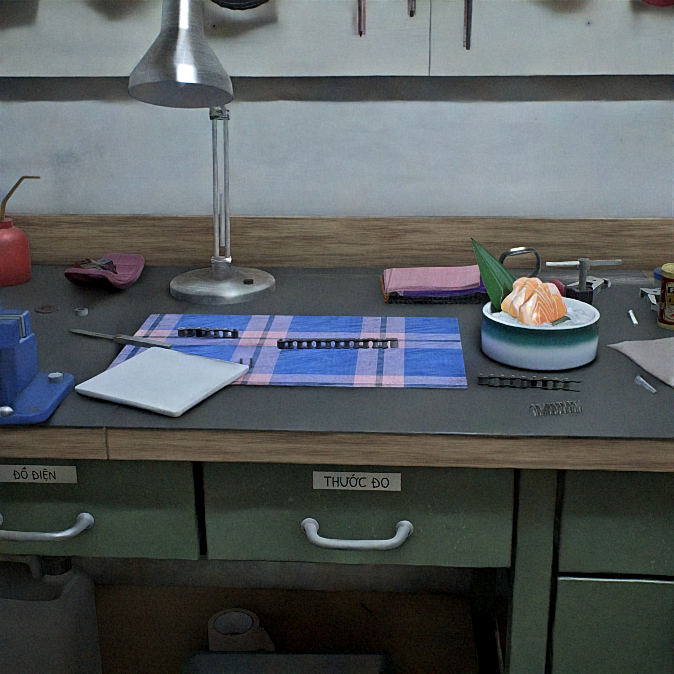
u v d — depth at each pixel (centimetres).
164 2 129.3
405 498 114.2
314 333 140.2
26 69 166.8
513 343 124.9
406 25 160.5
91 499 117.0
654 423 110.6
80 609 150.9
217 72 126.7
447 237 171.3
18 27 164.7
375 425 110.7
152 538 118.1
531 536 115.4
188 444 111.4
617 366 127.4
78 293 160.7
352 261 173.8
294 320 145.8
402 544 116.2
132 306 153.8
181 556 118.7
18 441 112.7
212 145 158.5
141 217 173.7
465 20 159.7
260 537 117.1
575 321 127.6
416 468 112.9
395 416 113.0
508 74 161.9
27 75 167.1
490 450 109.2
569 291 144.3
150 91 134.9
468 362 129.3
